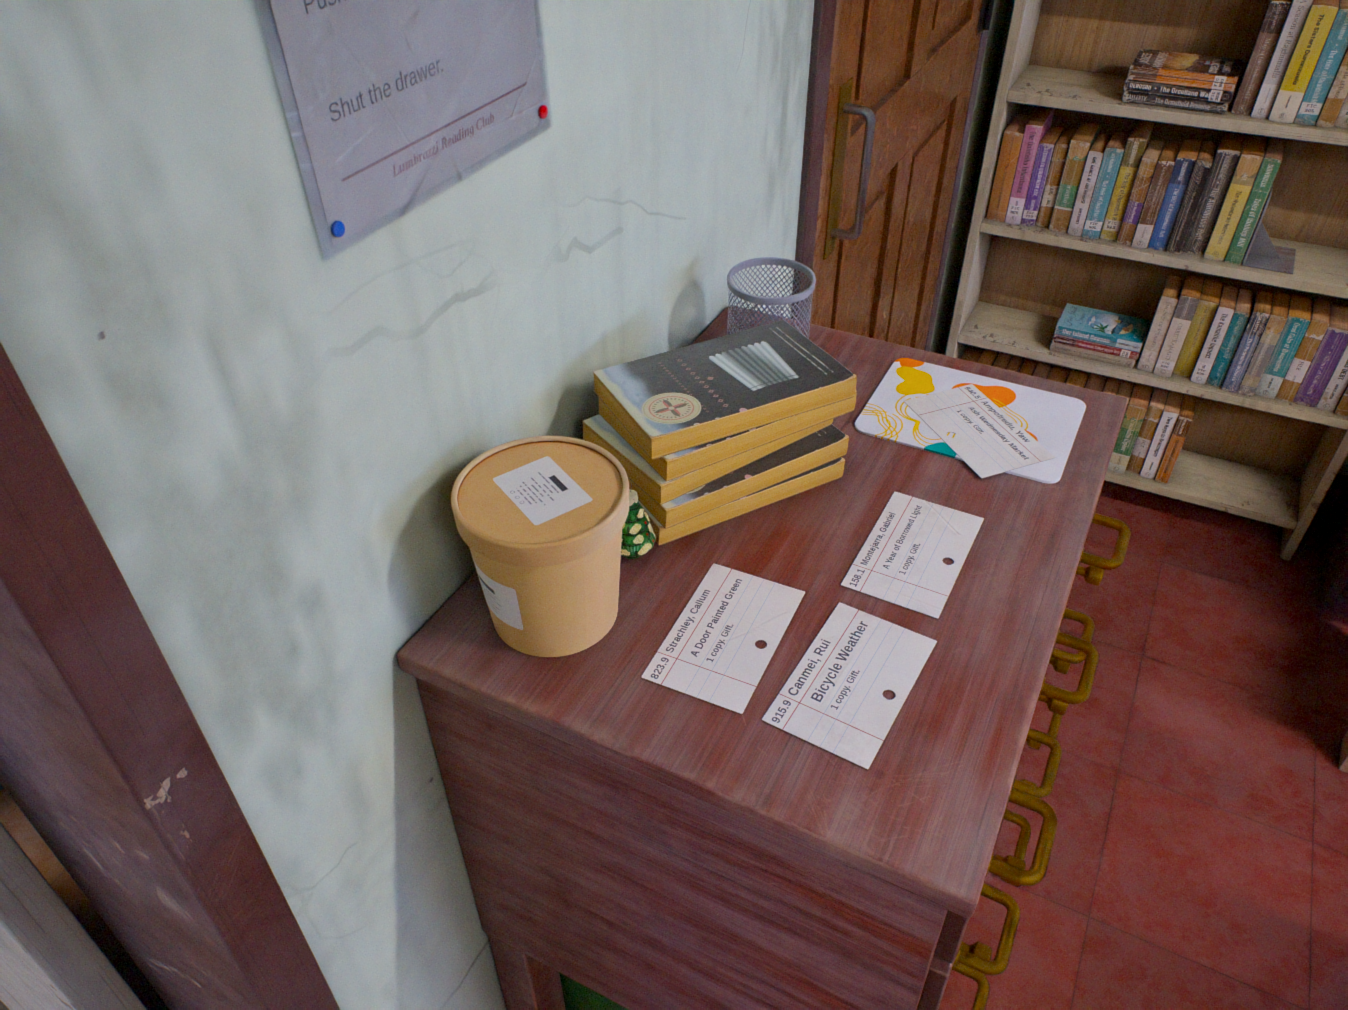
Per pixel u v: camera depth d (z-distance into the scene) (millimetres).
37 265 410
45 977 748
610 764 686
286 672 617
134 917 703
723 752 644
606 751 655
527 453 700
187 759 550
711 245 1010
